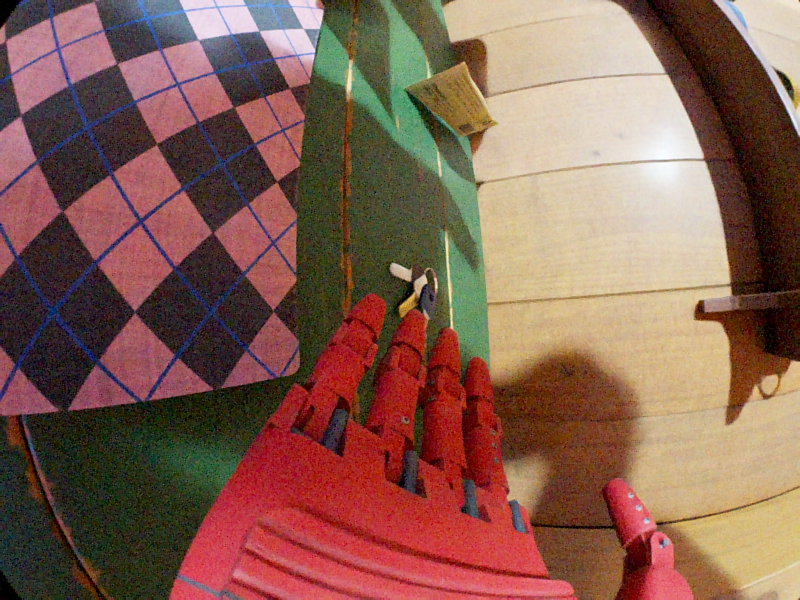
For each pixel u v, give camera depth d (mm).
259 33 93
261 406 102
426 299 223
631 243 331
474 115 295
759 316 216
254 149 101
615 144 333
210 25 69
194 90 72
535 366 399
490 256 436
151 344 66
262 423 101
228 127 89
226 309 91
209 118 81
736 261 241
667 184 296
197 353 80
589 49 331
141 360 62
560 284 384
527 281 408
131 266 61
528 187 405
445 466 71
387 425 70
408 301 203
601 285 354
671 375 296
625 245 336
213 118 82
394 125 213
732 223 241
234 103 90
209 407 83
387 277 191
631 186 326
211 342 85
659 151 298
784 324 161
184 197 76
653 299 315
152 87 57
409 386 90
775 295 160
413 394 89
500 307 428
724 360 250
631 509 65
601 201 351
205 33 68
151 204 66
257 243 104
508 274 422
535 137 396
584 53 337
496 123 338
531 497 386
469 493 64
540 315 398
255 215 103
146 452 58
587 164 359
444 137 318
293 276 120
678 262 295
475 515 58
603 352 351
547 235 393
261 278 106
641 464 304
